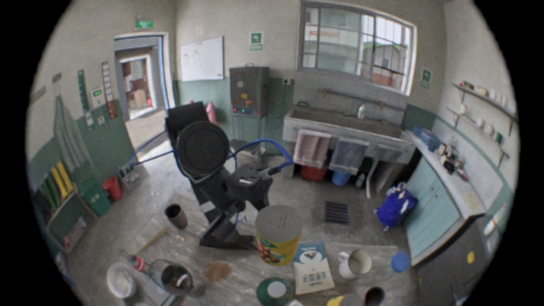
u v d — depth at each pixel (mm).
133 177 1483
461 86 565
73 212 517
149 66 4019
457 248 254
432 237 605
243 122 2154
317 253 424
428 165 959
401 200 1006
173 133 197
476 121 462
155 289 234
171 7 1410
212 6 1431
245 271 385
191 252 414
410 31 950
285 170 1832
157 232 447
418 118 1357
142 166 1589
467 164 589
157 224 479
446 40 644
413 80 1185
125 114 3544
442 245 463
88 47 497
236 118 2190
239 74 1545
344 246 460
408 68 1201
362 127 1574
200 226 521
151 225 466
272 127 2121
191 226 512
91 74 714
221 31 1616
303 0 1211
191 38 1758
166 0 1237
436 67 937
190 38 1761
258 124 1785
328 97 1682
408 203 961
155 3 1098
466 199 395
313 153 1464
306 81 1672
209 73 1972
